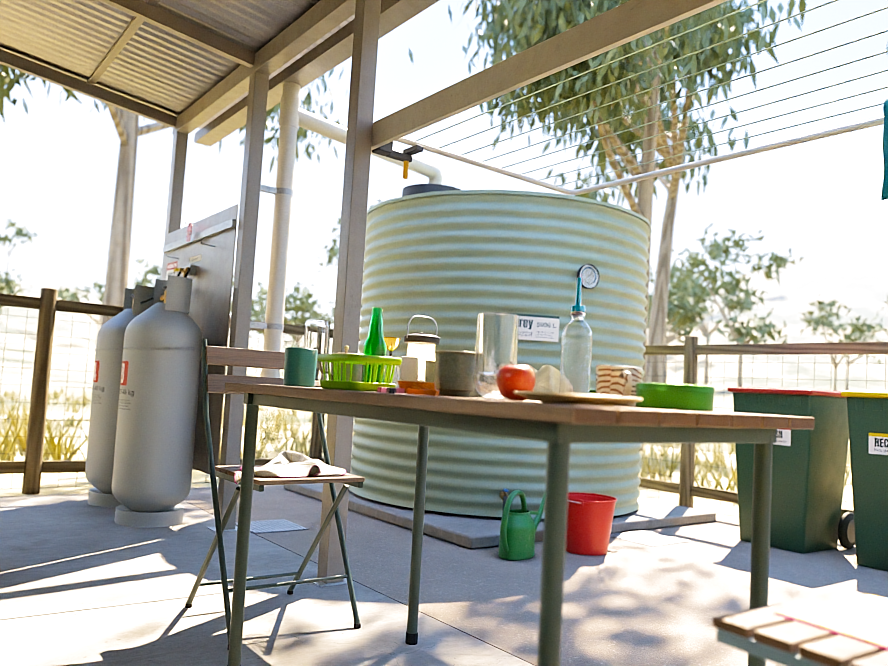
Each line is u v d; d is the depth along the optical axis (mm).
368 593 2633
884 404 3510
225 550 3162
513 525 3303
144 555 2990
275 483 2057
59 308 4379
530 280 4039
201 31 3556
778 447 3918
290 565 2969
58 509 3854
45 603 2304
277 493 4855
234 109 4342
